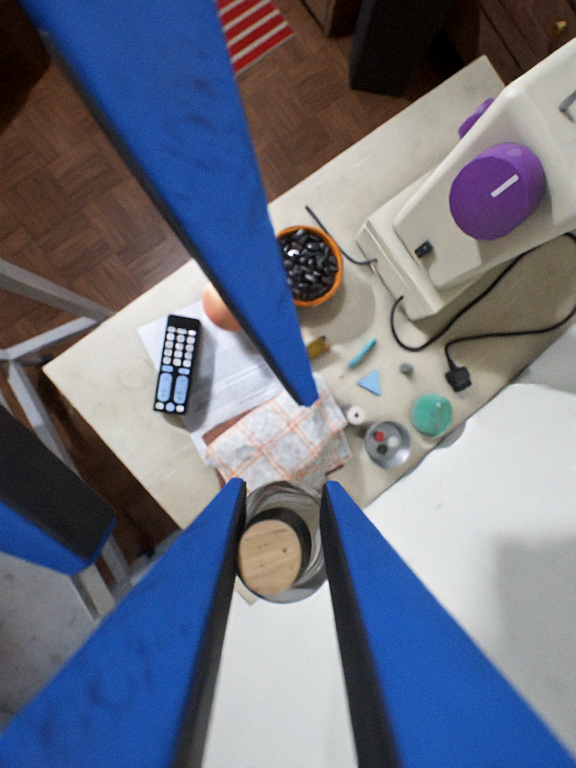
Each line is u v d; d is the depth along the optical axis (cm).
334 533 6.9
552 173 21.3
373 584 5.4
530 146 21.3
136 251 112.4
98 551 6.4
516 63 104.7
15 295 107.2
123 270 111.9
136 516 113.9
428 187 30.5
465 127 26.7
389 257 40.8
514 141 21.8
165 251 113.8
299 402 6.3
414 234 36.2
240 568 6.5
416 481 44.9
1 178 106.0
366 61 110.6
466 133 26.9
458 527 33.2
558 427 35.7
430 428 44.2
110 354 41.9
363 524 7.1
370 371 46.9
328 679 28.3
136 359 42.4
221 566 5.7
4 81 105.5
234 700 33.2
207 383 43.6
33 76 106.8
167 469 43.2
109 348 41.9
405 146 47.1
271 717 28.8
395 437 46.9
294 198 44.9
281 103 118.5
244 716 30.7
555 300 51.1
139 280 112.7
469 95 48.4
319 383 42.3
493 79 48.9
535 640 20.9
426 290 40.3
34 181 107.4
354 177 46.1
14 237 106.9
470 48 111.8
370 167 46.4
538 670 19.6
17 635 37.6
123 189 111.4
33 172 107.3
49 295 66.1
